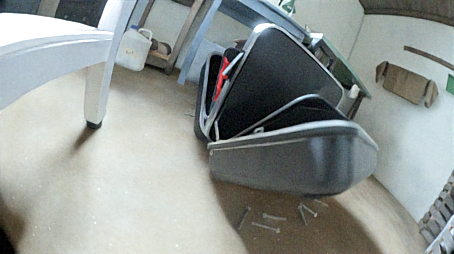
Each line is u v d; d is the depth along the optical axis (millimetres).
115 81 564
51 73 93
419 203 581
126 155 291
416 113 909
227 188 359
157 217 210
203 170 381
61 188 131
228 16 1340
